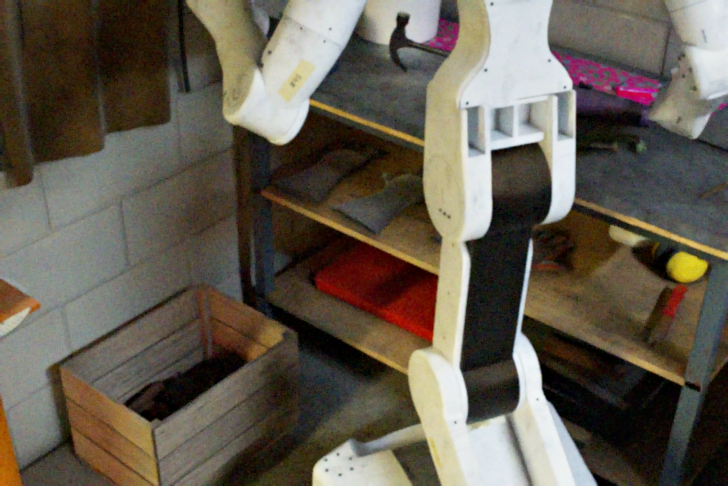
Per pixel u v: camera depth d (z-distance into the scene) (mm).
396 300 2755
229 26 1526
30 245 2263
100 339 2545
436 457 1839
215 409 2333
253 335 2600
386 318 2722
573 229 2499
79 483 2454
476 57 1485
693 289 2286
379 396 2745
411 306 2733
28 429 2458
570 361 2593
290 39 1329
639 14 2397
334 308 2779
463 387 1772
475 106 1510
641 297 2257
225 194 2723
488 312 1722
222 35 1523
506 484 1862
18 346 2340
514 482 1867
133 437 2266
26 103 2105
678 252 2273
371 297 2765
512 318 1754
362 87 2322
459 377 1775
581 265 2363
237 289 2911
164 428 2210
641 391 2497
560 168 1569
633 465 2286
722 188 1946
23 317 1557
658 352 2090
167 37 2310
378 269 2882
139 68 2289
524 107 1585
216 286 2834
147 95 2324
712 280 1884
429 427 1844
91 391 2308
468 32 1508
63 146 2203
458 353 1761
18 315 1561
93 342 2529
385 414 2684
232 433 2421
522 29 1471
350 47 2530
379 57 2477
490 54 1467
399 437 2149
